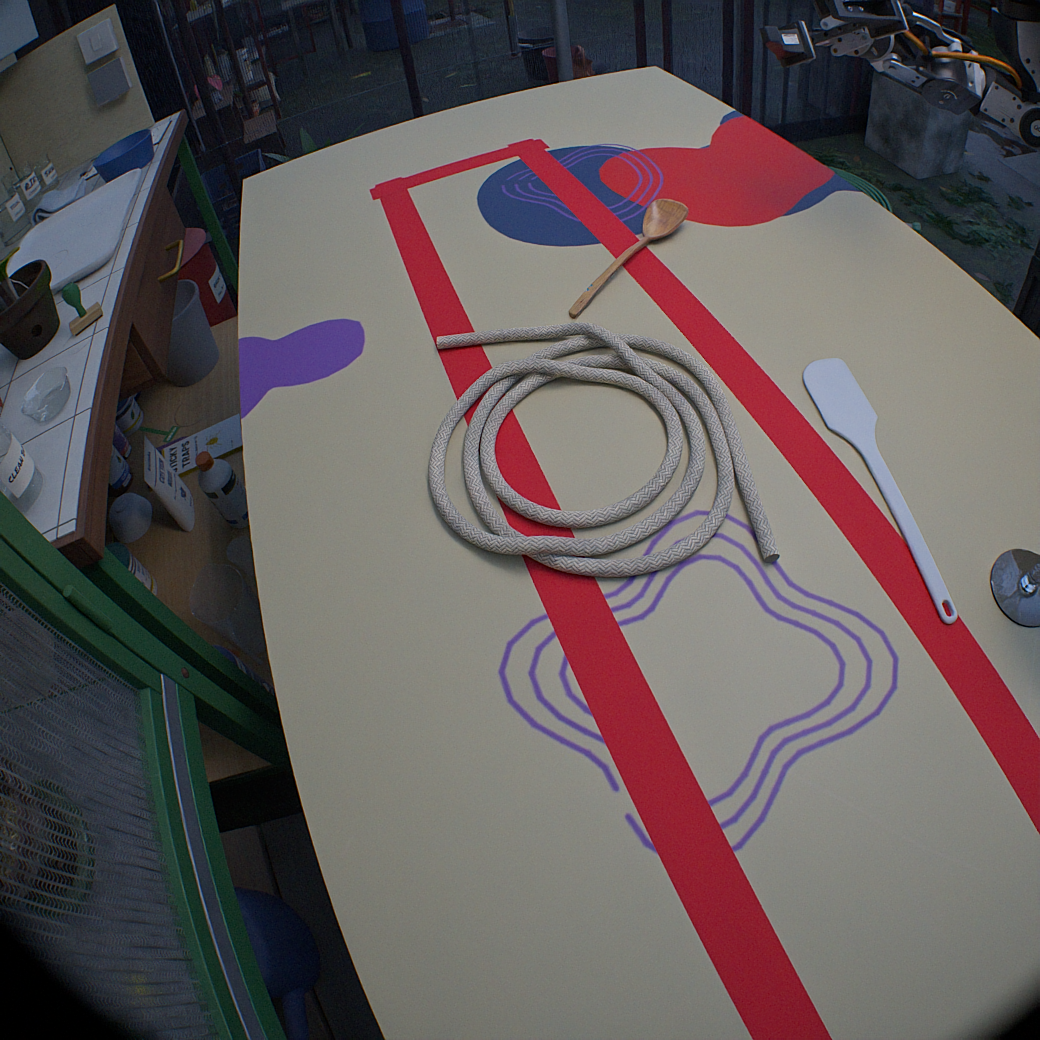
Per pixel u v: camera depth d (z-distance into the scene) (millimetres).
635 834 329
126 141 1032
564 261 676
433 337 617
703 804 336
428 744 375
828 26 555
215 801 1051
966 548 419
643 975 271
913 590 405
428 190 816
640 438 515
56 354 632
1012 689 344
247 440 556
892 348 556
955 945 244
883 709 356
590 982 271
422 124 981
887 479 460
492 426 522
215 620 1099
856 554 430
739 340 577
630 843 326
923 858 288
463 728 381
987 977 222
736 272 642
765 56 2179
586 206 747
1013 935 235
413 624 430
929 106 2059
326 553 472
